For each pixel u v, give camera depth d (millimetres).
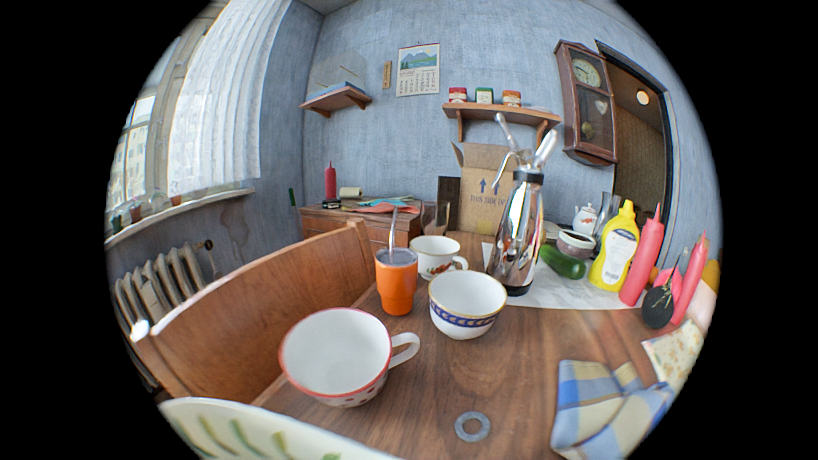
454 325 163
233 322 117
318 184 1246
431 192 992
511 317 221
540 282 298
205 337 78
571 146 576
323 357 141
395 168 1017
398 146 970
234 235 801
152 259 240
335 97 800
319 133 1113
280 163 1049
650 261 139
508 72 635
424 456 69
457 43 649
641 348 86
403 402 118
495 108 613
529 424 80
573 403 75
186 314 66
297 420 80
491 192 523
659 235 120
